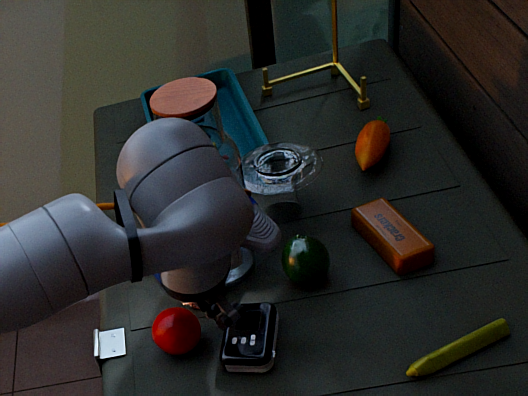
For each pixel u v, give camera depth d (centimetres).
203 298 66.9
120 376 83.6
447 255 83.0
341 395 74.0
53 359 161.7
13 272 44.4
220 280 64.2
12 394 157.7
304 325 81.4
